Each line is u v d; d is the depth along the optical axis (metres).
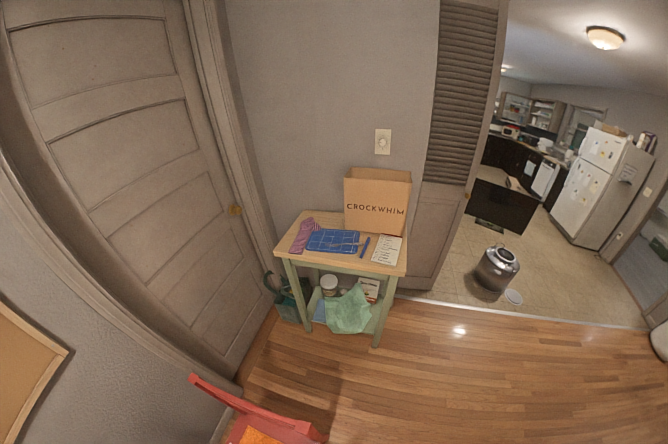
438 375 1.161
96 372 0.369
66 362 0.286
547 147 2.609
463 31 0.488
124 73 0.351
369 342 1.404
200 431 0.800
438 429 0.916
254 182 1.024
